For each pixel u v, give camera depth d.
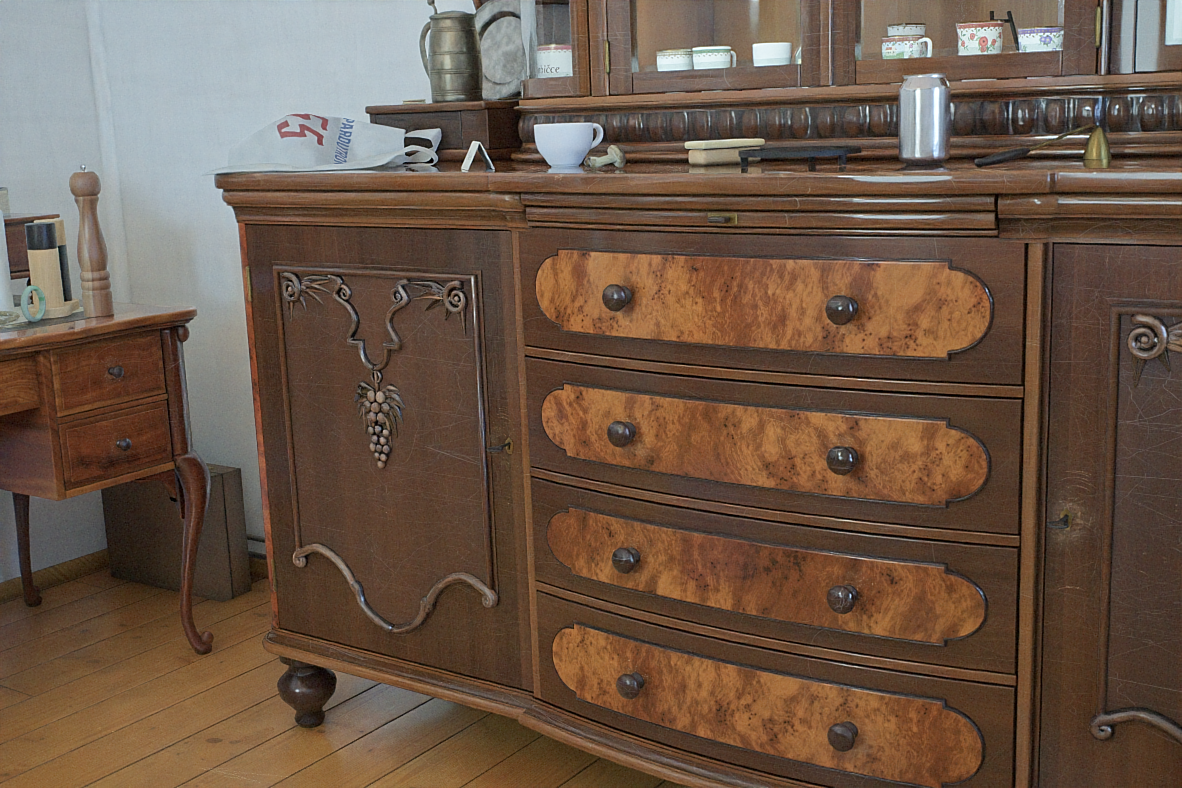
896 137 2.023
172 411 2.956
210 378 3.580
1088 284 1.671
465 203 2.158
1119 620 1.721
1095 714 1.760
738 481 1.922
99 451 2.816
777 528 1.908
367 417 2.376
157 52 3.464
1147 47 1.825
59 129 3.513
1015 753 1.829
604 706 2.152
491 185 2.092
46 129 3.484
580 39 2.314
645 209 1.925
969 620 1.800
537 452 2.168
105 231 3.648
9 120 3.400
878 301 1.770
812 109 2.090
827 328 1.809
